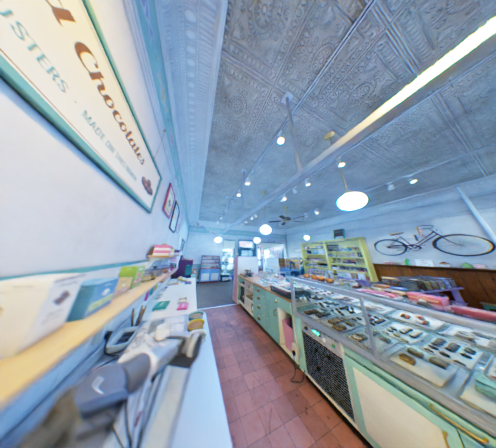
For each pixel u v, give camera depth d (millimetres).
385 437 694
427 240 3065
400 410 662
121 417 355
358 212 4546
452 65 379
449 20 863
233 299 3269
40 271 364
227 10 841
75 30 345
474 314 572
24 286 238
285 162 2206
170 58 924
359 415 803
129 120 620
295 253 7335
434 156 2022
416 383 643
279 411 961
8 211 285
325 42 960
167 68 938
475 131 1614
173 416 272
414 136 1694
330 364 1020
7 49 243
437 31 906
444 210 3058
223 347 1613
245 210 4627
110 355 642
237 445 787
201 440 365
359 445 795
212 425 398
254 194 3392
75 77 363
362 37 936
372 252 4176
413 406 630
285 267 6803
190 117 1447
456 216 2903
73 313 329
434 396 584
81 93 385
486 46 344
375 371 778
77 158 416
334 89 1230
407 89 456
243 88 1234
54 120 325
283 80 1173
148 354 225
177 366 300
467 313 588
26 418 366
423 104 1339
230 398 1043
